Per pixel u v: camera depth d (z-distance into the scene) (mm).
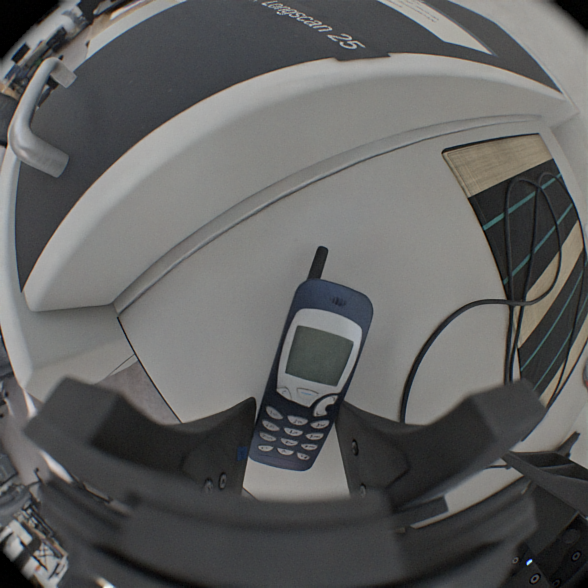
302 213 131
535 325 149
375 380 141
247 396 135
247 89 51
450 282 141
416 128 120
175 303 129
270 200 131
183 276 128
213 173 79
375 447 63
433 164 135
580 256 155
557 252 148
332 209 132
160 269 128
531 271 145
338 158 131
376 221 135
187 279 129
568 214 150
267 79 51
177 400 132
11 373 696
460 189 138
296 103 61
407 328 140
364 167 132
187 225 105
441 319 142
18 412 750
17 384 750
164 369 131
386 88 66
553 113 115
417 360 138
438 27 50
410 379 138
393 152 132
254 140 72
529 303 137
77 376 103
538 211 143
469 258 141
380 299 138
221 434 68
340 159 132
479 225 140
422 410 145
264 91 52
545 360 154
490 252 142
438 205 137
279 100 56
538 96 74
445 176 136
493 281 144
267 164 95
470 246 140
